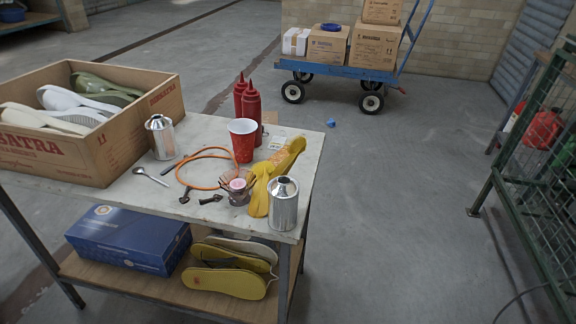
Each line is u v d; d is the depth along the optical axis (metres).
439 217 1.745
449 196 1.897
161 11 5.760
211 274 1.015
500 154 1.528
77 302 1.194
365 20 2.468
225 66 3.551
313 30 2.575
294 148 0.679
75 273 1.080
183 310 1.016
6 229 1.527
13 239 1.481
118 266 1.109
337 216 1.712
